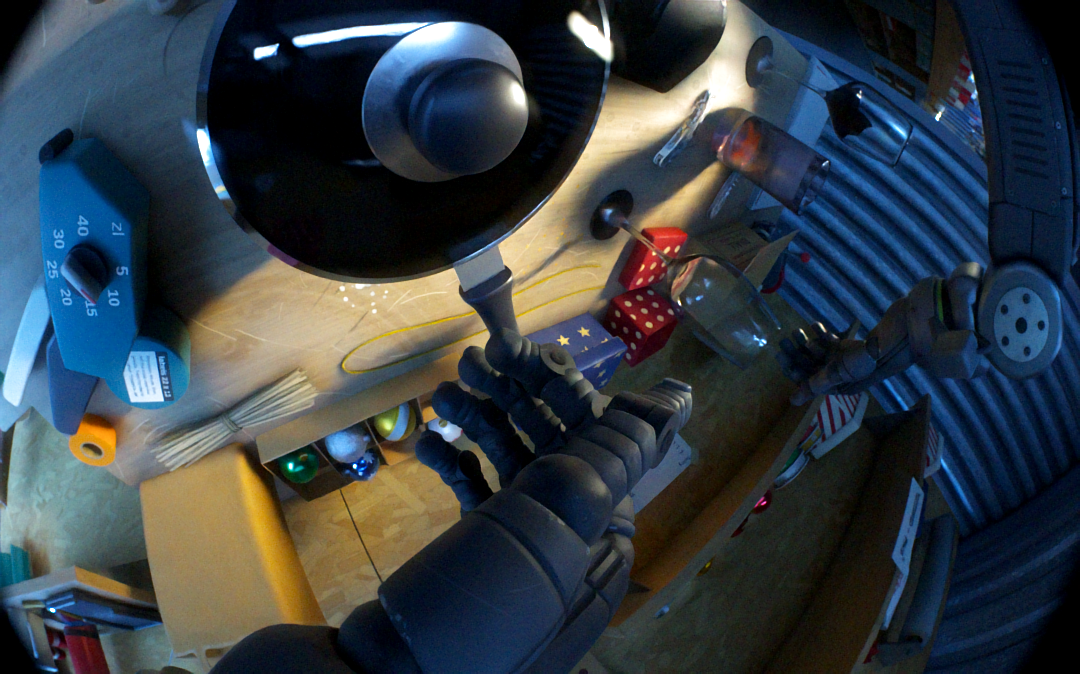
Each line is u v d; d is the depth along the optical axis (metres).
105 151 0.080
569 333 0.511
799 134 0.521
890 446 0.581
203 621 0.169
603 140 0.320
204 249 0.173
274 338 0.259
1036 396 0.258
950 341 0.092
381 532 0.436
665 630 0.391
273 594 0.215
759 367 0.763
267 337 0.254
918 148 0.472
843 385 0.214
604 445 0.067
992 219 0.072
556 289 0.459
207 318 0.204
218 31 0.054
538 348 0.103
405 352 0.376
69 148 0.054
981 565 0.296
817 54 0.585
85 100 0.053
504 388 0.112
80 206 0.070
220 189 0.092
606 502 0.057
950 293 0.113
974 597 0.259
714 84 0.333
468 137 0.102
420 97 0.091
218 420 0.257
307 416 0.342
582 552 0.051
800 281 0.939
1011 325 0.069
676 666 0.352
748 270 0.529
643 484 0.545
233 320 0.222
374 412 0.361
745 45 0.303
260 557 0.233
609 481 0.060
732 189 0.524
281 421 0.326
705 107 0.345
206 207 0.158
